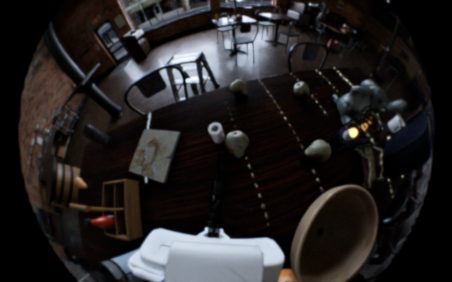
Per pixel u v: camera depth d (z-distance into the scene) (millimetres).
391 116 339
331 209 233
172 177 366
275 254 100
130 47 2683
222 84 1899
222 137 380
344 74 535
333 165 314
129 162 409
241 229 273
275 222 269
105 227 202
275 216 278
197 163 381
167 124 476
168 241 114
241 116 450
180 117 484
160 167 371
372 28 2760
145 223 292
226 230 275
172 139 419
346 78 515
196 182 351
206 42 3001
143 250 82
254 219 282
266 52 2341
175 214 307
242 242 62
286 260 206
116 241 246
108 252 210
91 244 206
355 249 115
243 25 1444
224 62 2253
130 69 3080
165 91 2029
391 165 192
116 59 3585
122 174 385
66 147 1741
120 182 307
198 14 3331
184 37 3669
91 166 420
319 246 199
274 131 404
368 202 149
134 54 2948
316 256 177
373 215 124
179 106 517
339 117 396
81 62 2520
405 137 138
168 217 302
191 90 1924
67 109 2089
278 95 483
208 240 60
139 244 252
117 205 278
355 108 294
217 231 176
